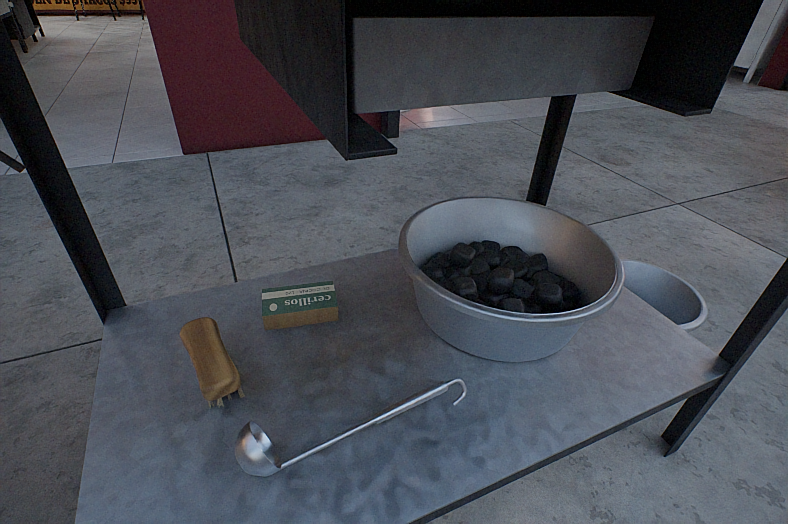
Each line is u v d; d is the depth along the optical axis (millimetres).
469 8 557
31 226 1269
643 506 675
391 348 634
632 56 357
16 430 738
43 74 2735
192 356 545
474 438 519
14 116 499
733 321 1043
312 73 261
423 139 2018
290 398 556
